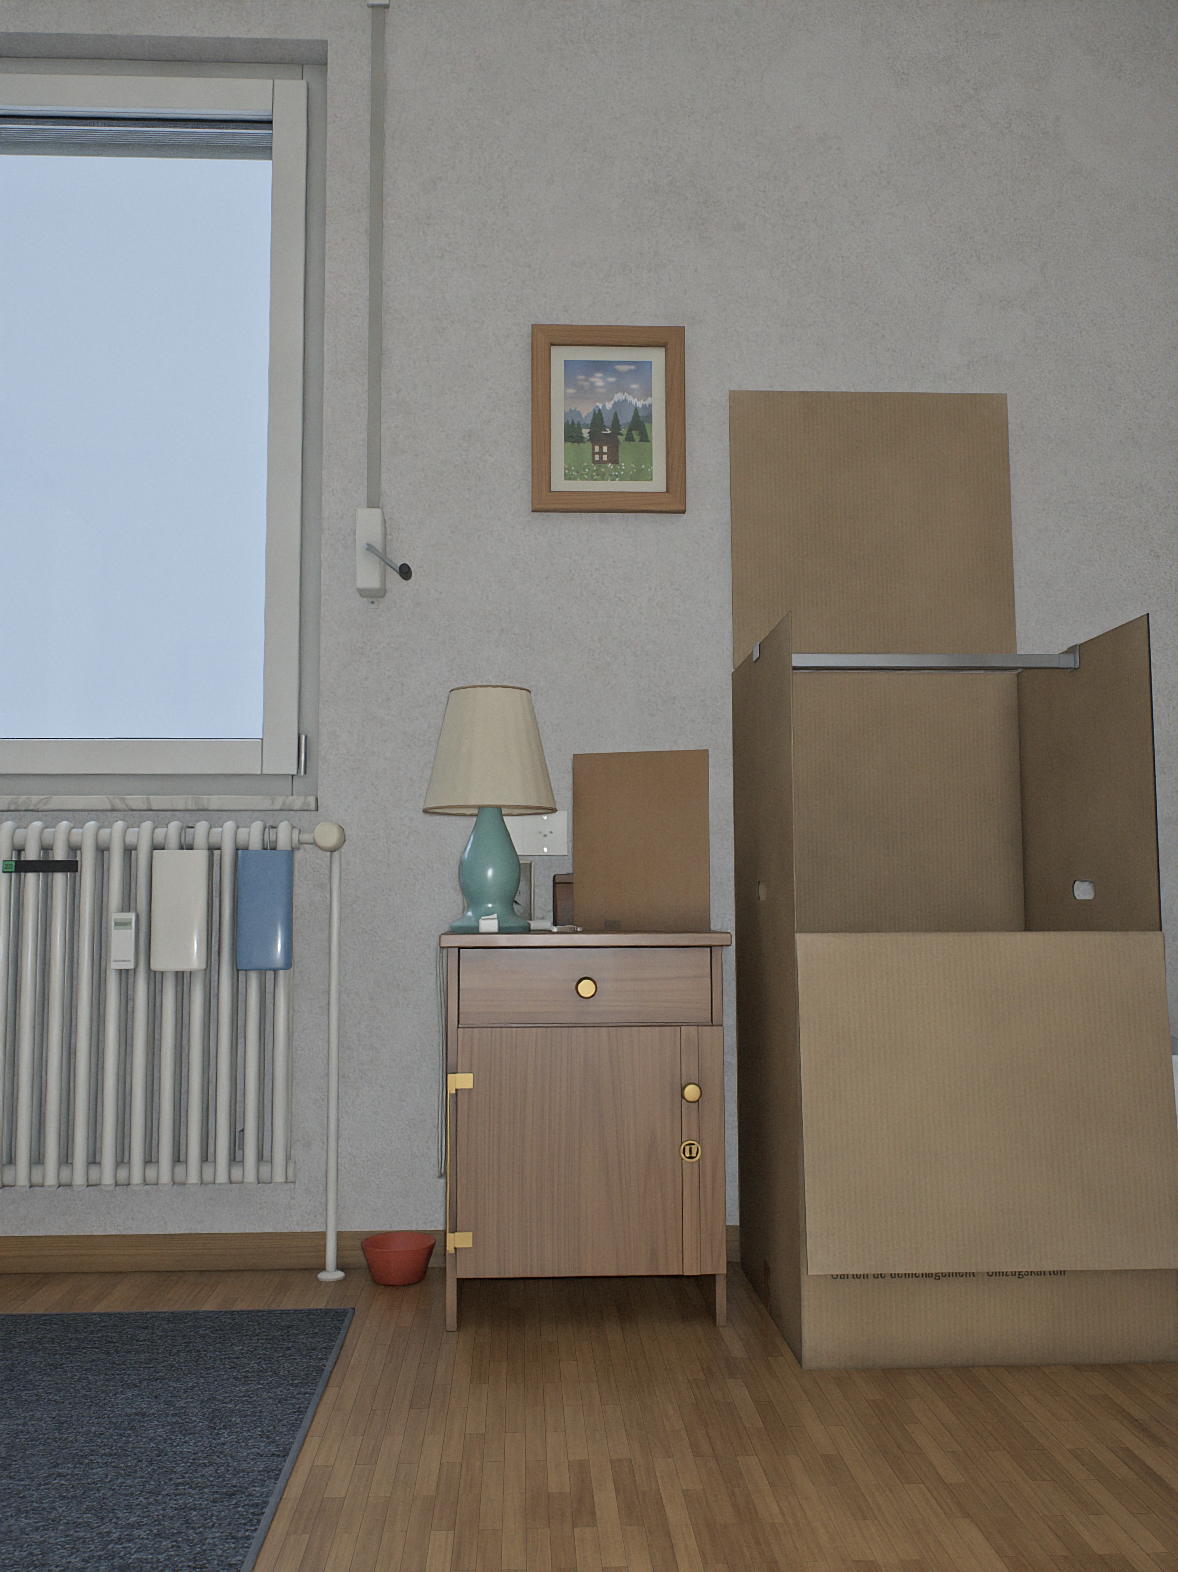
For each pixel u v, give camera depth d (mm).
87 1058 2181
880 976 1801
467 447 2389
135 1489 1398
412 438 2386
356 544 2292
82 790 2377
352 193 2420
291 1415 1597
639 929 2044
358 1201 2269
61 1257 2233
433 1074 2293
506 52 2456
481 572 2371
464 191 2430
